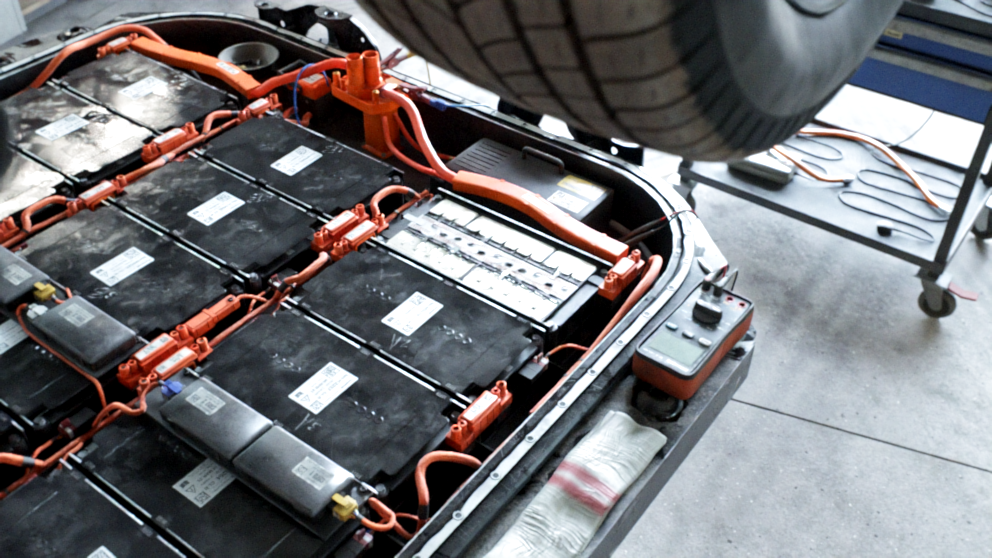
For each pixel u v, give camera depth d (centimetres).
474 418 123.2
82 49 203.3
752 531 216.1
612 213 173.0
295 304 141.4
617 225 170.2
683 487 225.3
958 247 266.1
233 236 153.2
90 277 145.4
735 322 133.7
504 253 151.7
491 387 130.4
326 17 199.0
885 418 242.0
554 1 47.8
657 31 47.7
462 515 112.0
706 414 131.7
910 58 233.5
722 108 57.2
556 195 166.2
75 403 127.9
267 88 189.1
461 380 129.3
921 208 278.5
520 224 156.1
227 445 116.9
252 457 115.5
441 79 374.3
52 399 126.4
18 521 111.9
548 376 142.8
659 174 324.8
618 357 132.9
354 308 140.3
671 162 330.4
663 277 145.6
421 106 189.5
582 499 116.2
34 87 195.3
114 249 150.5
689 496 223.4
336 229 153.9
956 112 235.6
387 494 116.9
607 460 120.9
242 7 422.7
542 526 113.6
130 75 193.2
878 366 255.9
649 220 164.6
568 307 142.9
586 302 144.5
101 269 146.8
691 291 138.8
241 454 115.9
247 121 180.0
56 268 146.9
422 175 186.6
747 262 289.1
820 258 290.7
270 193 162.4
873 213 276.2
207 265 147.7
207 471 117.5
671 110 54.3
